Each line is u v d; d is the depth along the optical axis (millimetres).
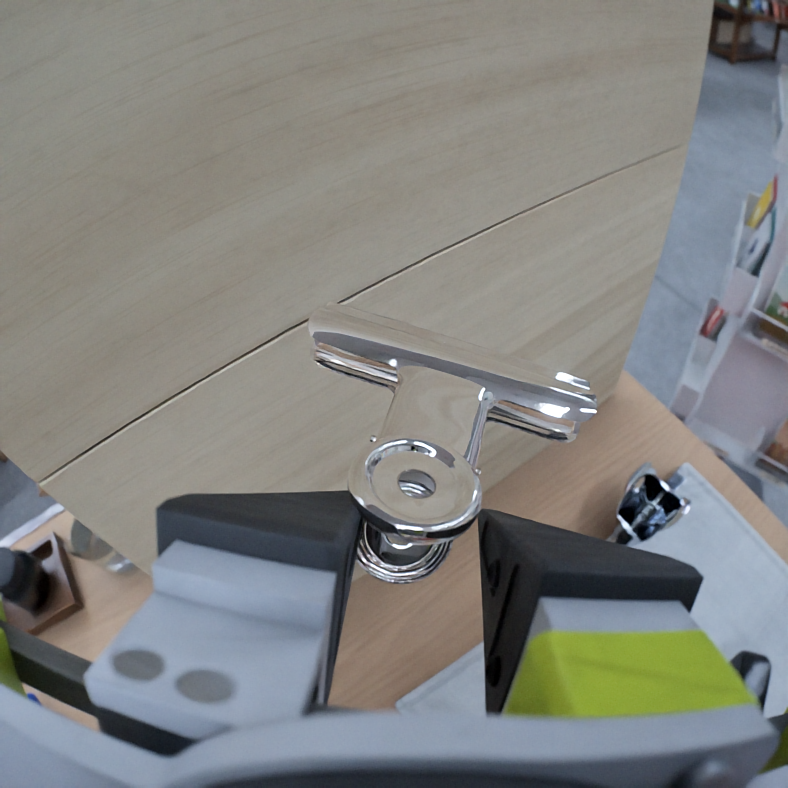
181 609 58
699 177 2314
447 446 113
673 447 413
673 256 1929
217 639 54
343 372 143
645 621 61
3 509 1447
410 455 111
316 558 67
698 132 2660
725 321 982
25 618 346
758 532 356
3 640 54
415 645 340
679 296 1791
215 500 78
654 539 366
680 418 1465
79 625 351
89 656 335
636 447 417
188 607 59
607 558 73
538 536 90
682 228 2042
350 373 144
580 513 388
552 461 417
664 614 63
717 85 3289
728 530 361
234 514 70
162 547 68
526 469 415
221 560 65
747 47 4018
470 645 337
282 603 59
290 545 67
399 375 131
